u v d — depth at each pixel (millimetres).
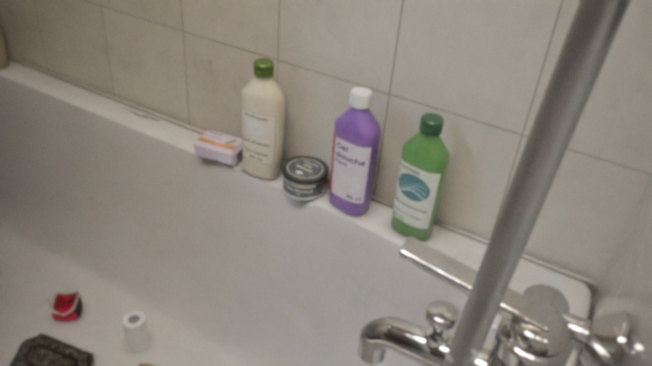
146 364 1129
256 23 923
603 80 701
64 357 1128
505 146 805
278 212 991
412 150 803
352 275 951
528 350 388
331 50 876
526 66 740
